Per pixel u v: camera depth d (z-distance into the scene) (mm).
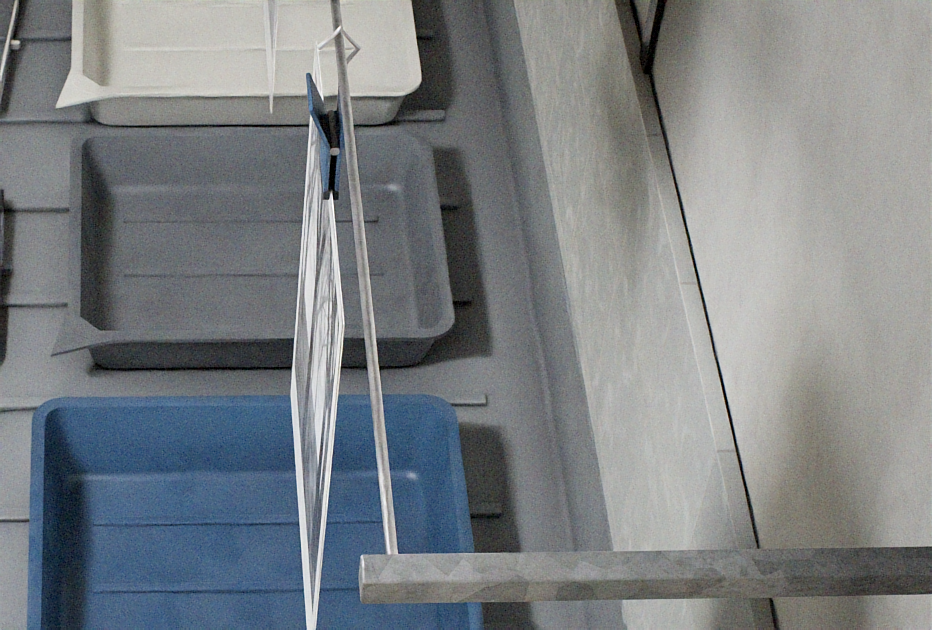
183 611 1934
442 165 2300
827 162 1313
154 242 2209
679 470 1616
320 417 1071
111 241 2209
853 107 1262
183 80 2359
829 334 1315
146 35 2404
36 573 1860
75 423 1986
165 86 2265
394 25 2367
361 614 1935
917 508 1167
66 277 2192
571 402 2001
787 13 1386
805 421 1365
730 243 1533
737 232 1515
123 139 2221
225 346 2077
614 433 1834
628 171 1769
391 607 1940
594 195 1900
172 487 2018
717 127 1561
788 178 1393
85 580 1952
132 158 2234
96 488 2016
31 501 1907
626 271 1782
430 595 773
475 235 2238
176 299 2162
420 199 2192
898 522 1197
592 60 1898
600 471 1890
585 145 1934
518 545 1997
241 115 2304
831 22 1298
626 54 1768
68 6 2448
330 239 1012
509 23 2294
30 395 2097
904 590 780
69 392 2100
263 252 2203
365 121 2317
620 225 1801
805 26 1349
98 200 2242
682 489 1608
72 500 2007
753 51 1465
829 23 1302
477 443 2069
